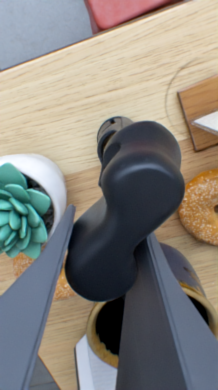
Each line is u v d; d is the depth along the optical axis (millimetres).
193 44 210
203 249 286
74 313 325
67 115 232
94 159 248
